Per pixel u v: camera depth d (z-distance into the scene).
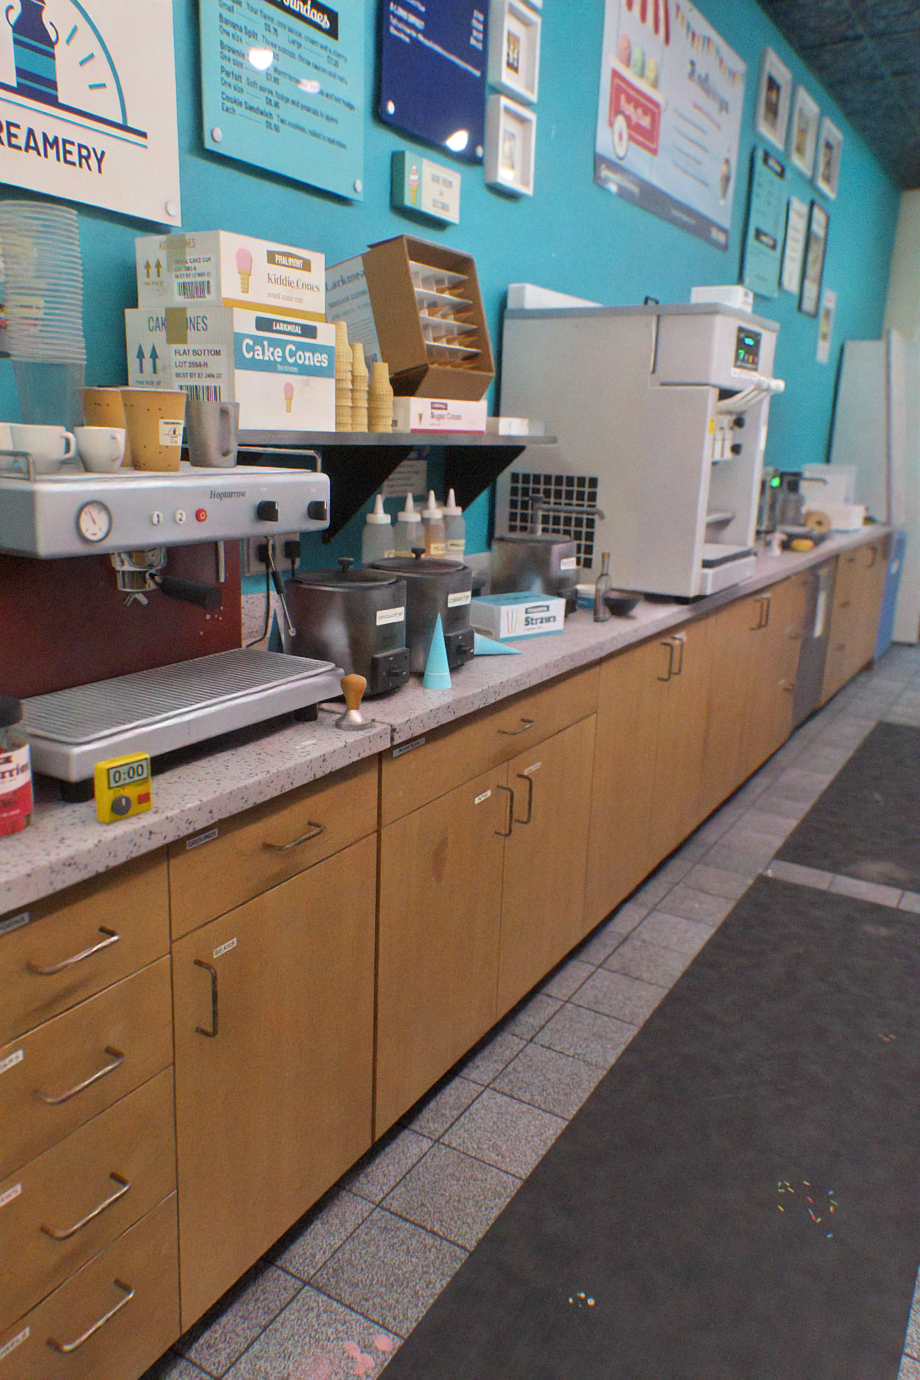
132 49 1.813
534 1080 2.270
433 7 2.528
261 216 2.169
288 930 1.577
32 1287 1.250
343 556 2.589
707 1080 2.288
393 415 2.265
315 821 1.593
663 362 2.821
